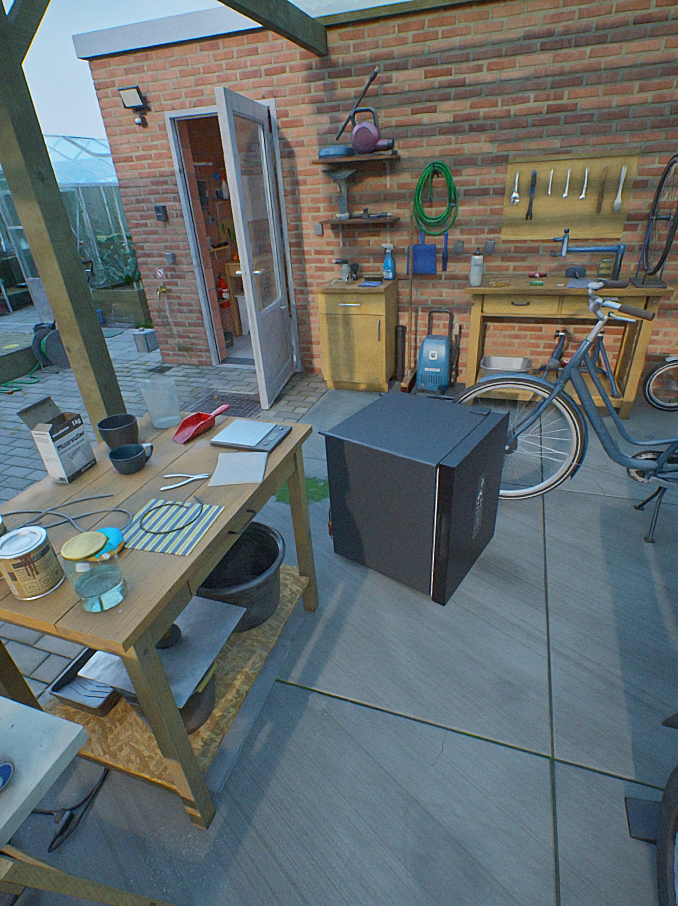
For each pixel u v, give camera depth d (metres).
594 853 1.256
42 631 1.082
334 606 2.037
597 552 2.243
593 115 3.056
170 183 4.160
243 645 1.644
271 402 3.889
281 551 1.681
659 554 2.210
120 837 1.342
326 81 3.431
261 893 1.219
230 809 1.389
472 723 1.571
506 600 2.017
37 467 3.242
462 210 3.546
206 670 1.259
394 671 1.752
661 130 2.990
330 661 1.803
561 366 3.728
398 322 4.106
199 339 4.847
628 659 1.747
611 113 3.024
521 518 2.492
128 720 1.430
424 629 1.909
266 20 2.581
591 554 2.234
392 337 3.997
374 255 3.904
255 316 3.500
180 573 1.044
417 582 2.029
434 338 3.861
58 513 1.259
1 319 7.498
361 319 3.759
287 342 4.395
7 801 0.724
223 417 1.753
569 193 3.275
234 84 3.627
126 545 1.134
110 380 1.824
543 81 3.054
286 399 4.063
